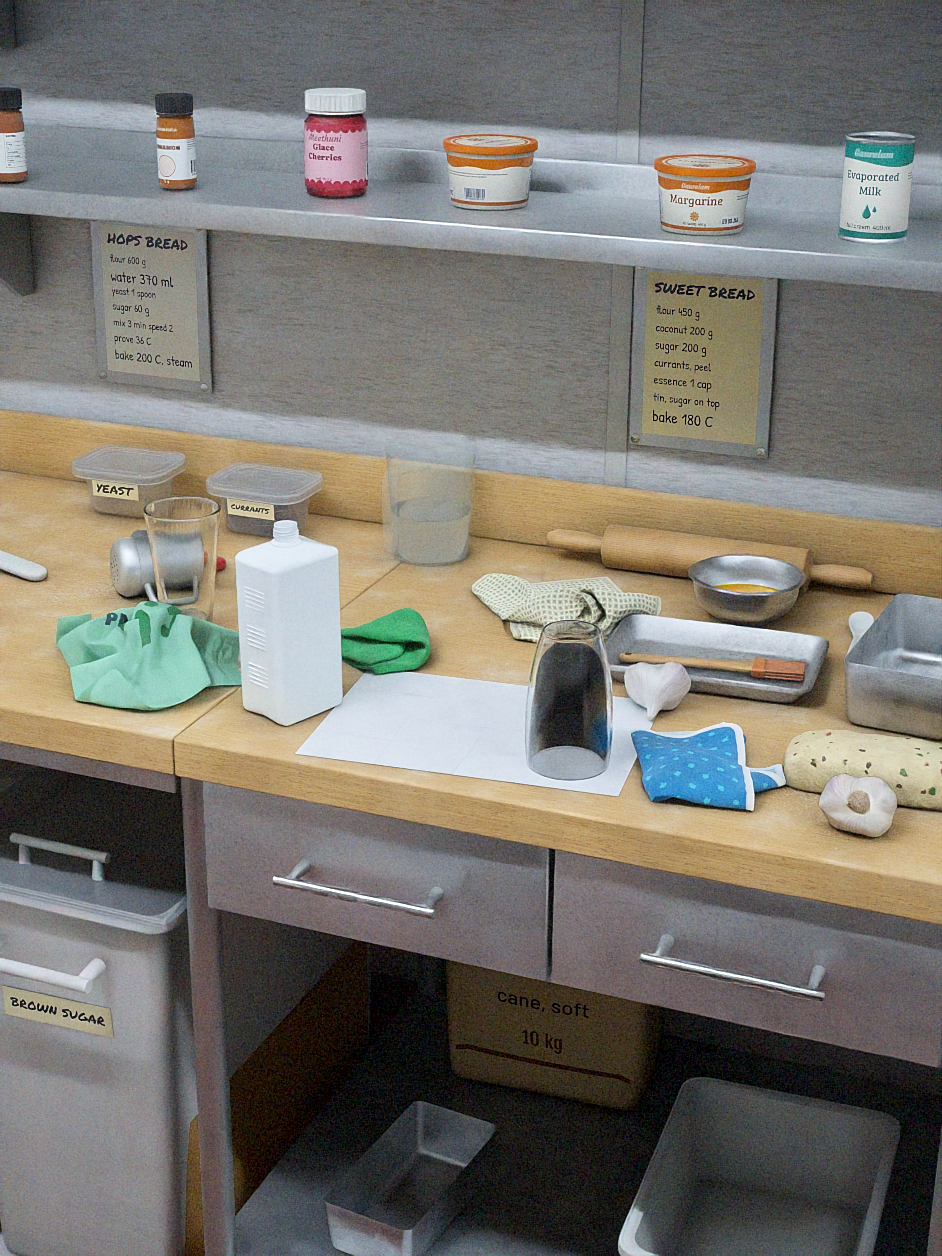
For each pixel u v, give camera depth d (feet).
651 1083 8.768
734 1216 7.902
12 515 8.887
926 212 7.570
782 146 7.742
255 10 8.381
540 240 7.304
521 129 8.119
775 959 6.148
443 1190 8.050
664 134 7.902
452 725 6.788
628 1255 7.066
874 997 6.062
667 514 8.283
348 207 7.717
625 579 8.177
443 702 6.971
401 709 6.911
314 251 8.665
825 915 6.029
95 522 8.805
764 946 6.147
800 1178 8.026
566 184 8.072
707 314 8.060
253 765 6.592
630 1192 8.054
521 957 6.509
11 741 6.957
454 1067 8.744
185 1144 7.746
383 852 6.574
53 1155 7.890
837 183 7.659
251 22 8.406
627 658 7.293
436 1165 8.202
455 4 8.043
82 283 9.171
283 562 6.579
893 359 7.865
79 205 7.995
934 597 7.968
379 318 8.658
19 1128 7.908
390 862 6.577
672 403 8.249
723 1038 9.267
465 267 8.422
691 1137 8.040
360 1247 7.605
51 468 9.398
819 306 7.904
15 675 7.173
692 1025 9.307
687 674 6.888
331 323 8.755
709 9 7.667
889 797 5.997
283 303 8.811
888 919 5.952
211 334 9.005
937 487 7.976
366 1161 7.898
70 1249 8.061
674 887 6.196
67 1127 7.797
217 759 6.640
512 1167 8.200
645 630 7.549
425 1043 9.046
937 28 7.376
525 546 8.554
